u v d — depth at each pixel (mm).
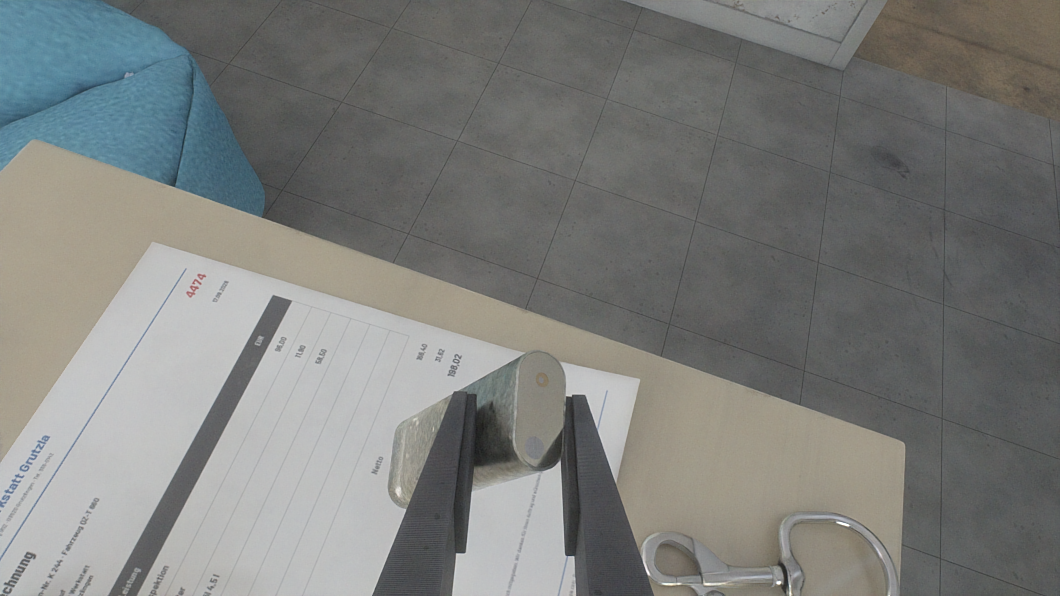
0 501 351
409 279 445
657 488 397
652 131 1870
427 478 132
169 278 424
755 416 427
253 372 401
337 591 349
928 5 2317
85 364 391
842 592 381
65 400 380
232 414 387
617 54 2005
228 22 1880
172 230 442
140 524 354
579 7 2089
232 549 353
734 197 1789
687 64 2021
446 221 1643
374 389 404
